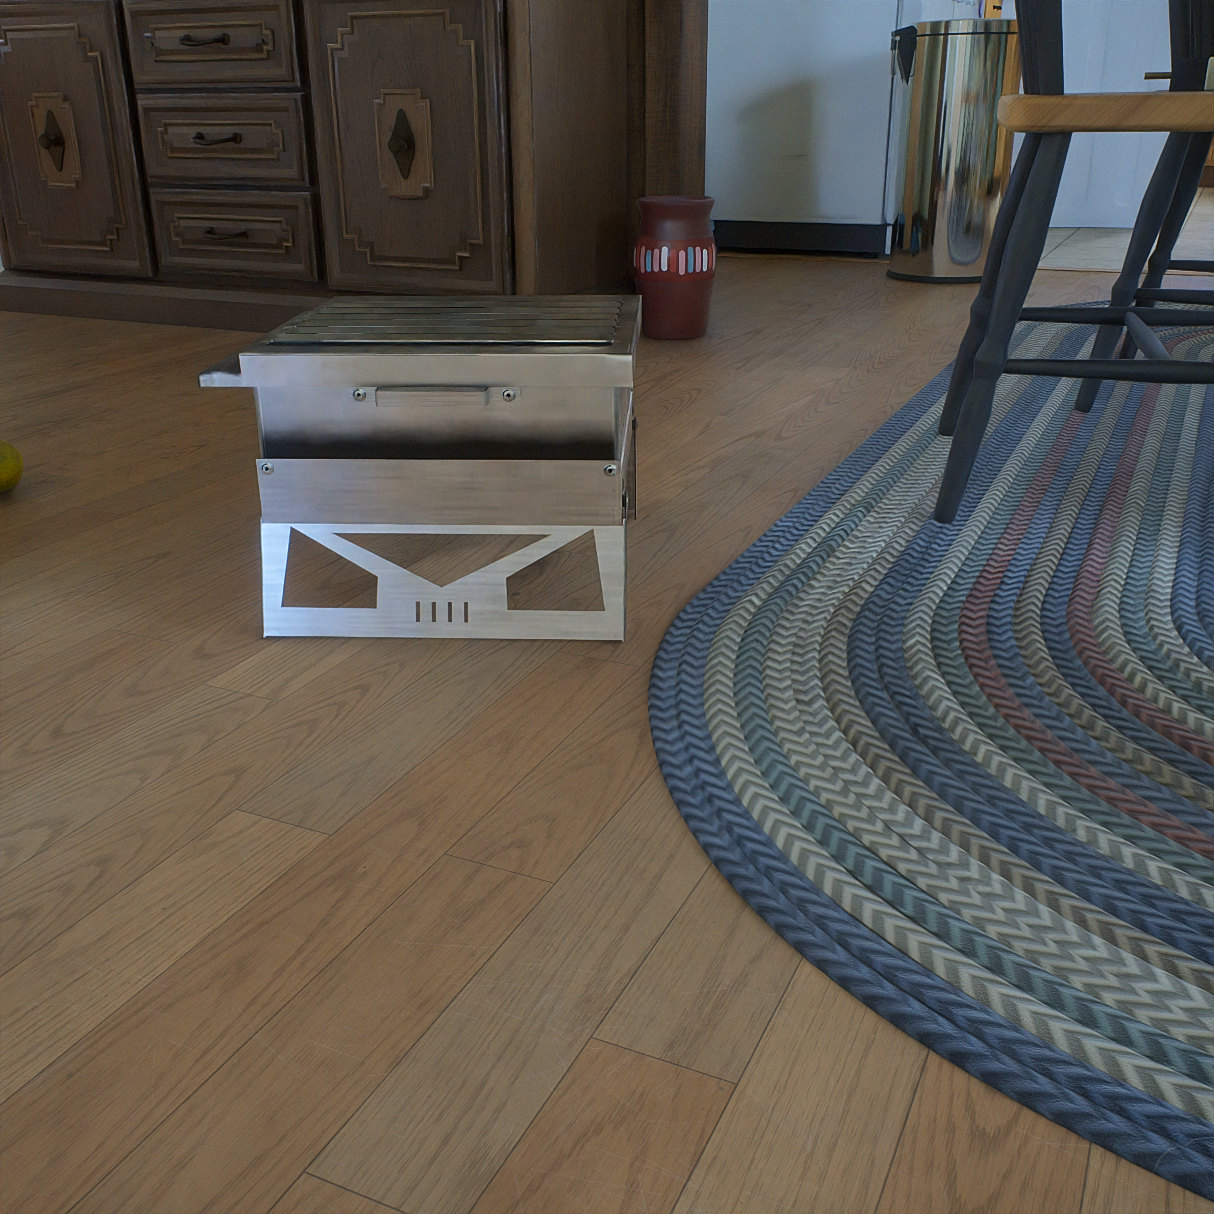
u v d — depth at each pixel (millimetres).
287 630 1190
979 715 1021
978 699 1047
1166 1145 606
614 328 1215
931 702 1044
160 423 1990
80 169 2791
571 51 2422
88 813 908
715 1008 707
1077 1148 612
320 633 1188
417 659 1148
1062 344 2475
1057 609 1226
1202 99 1272
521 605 1266
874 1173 599
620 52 2608
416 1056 674
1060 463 1707
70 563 1396
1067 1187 590
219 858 852
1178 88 1450
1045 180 1350
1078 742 977
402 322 1248
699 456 1774
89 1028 698
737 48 3737
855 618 1216
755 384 2204
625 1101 643
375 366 1119
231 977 737
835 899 795
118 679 1116
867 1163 604
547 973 736
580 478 1145
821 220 3800
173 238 2751
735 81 3771
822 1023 694
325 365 1122
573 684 1095
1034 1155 608
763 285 3318
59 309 2974
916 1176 597
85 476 1716
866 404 2054
